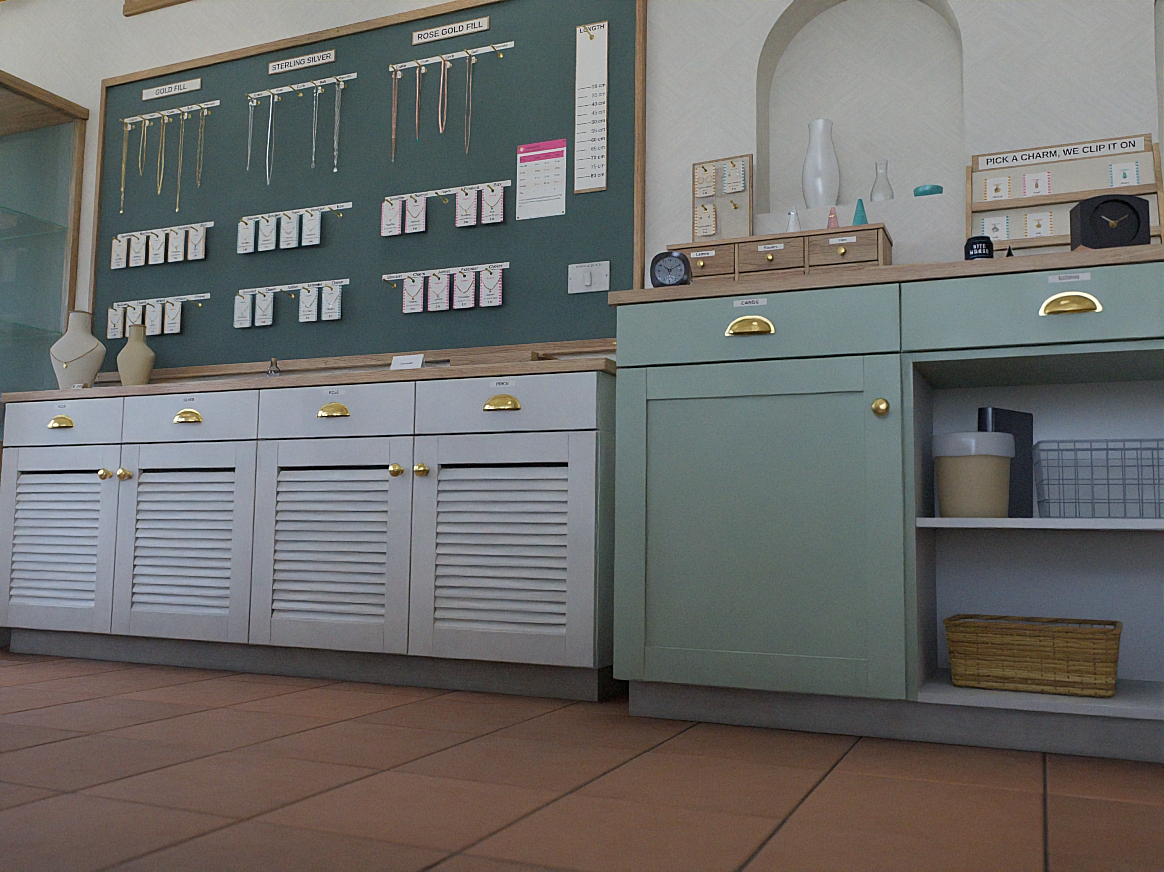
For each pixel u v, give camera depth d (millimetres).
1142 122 2296
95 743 1877
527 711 2270
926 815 1466
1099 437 2254
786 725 2100
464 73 3003
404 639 2568
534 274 2848
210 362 3289
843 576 2032
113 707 2250
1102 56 2342
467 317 2922
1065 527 1904
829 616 2036
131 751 1814
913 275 2024
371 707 2295
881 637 1985
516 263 2874
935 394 2399
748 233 2551
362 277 3081
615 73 2806
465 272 2938
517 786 1610
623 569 2209
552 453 2452
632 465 2223
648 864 1233
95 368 3276
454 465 2898
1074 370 2109
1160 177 2211
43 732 1970
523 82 2920
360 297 3077
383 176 3085
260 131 3295
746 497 2125
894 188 2640
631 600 2195
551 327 2812
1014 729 1932
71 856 1235
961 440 2057
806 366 2092
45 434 3143
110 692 2452
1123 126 2311
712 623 2129
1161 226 2157
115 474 3011
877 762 1805
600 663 2396
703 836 1350
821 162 2602
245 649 2837
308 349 3137
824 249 2391
